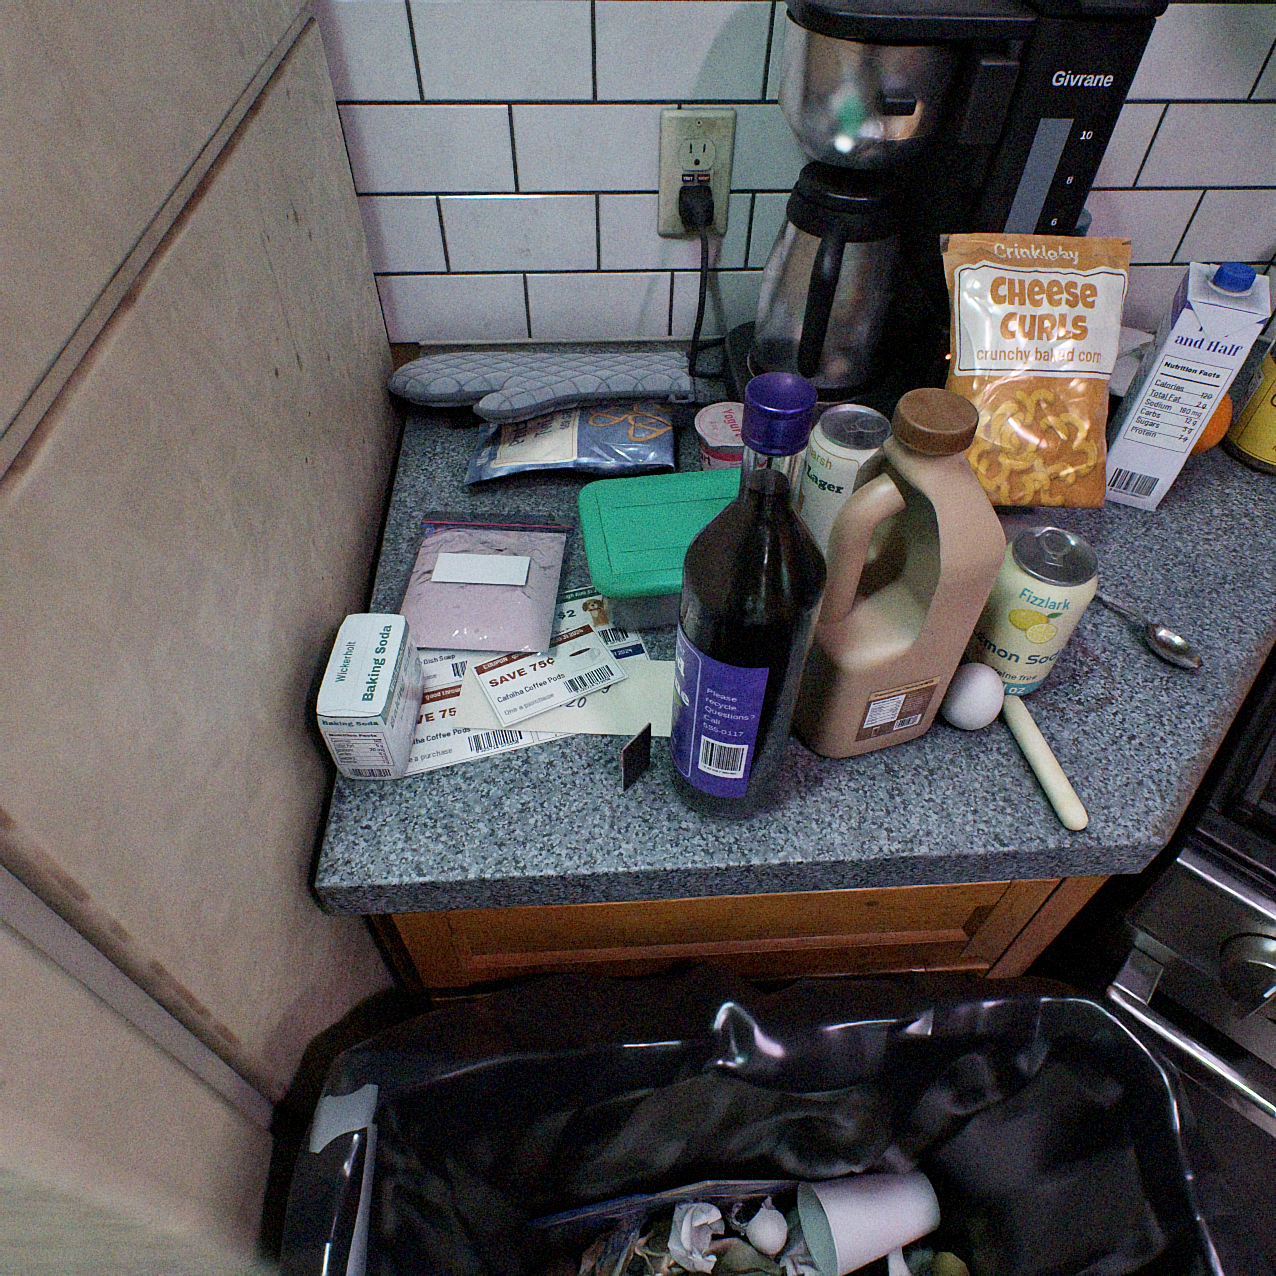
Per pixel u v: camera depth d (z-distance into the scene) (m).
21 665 0.295
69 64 0.336
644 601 0.712
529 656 0.668
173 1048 0.413
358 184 0.838
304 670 0.581
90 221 0.347
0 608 0.286
